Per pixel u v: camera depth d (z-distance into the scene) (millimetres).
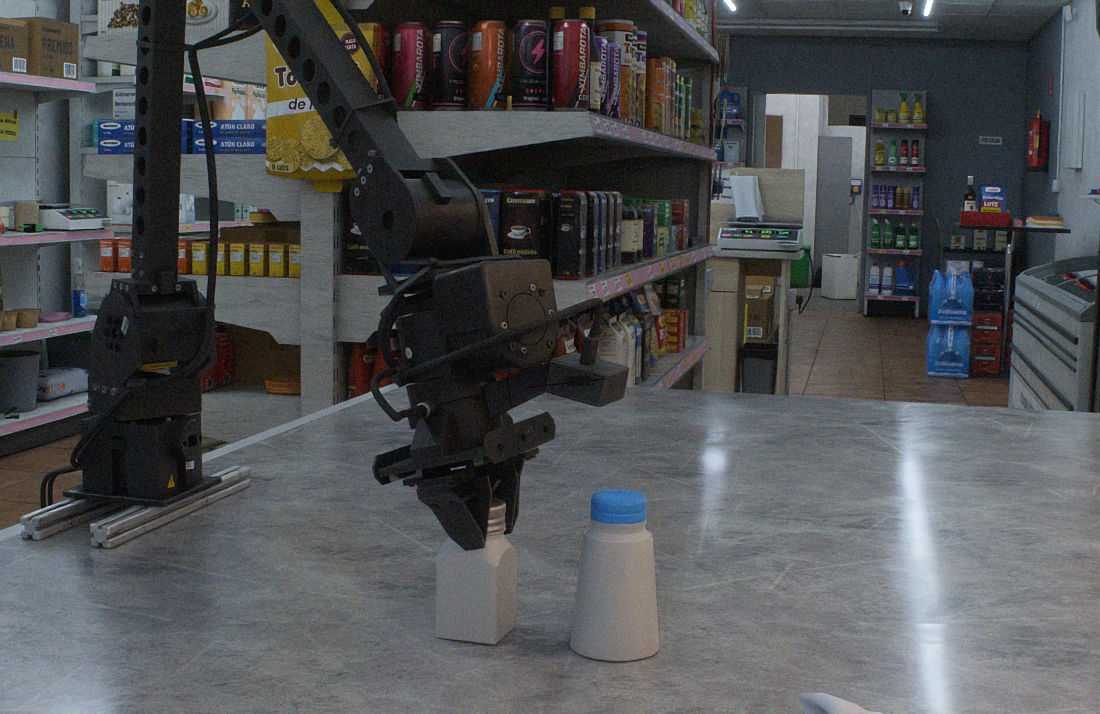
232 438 2629
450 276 877
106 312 1218
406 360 925
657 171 4436
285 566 1108
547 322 856
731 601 1039
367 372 2586
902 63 12325
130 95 2627
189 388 1257
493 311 855
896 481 1484
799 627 978
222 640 922
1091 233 8372
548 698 833
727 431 1777
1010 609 1022
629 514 899
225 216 7973
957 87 12241
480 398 917
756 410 1952
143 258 1207
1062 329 4500
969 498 1404
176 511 1250
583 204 2518
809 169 15994
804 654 920
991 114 12203
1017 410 1996
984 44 12133
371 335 2612
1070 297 4617
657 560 1152
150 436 1221
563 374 881
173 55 1183
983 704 826
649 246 3304
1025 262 11853
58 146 6495
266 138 2446
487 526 917
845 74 12457
